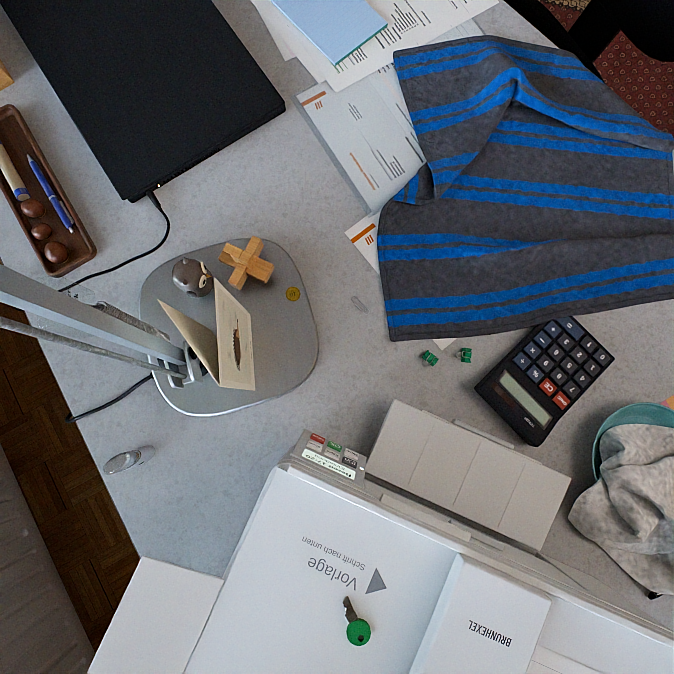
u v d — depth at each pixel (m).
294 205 0.603
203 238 0.595
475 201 0.600
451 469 0.524
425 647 0.348
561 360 0.561
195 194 0.604
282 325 0.563
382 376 0.570
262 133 0.618
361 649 0.364
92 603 1.228
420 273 0.585
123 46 0.610
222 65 0.606
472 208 0.599
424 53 0.631
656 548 0.526
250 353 0.540
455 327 0.575
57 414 1.303
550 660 0.367
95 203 0.602
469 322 0.576
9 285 0.232
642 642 0.370
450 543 0.369
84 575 1.239
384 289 0.582
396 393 0.567
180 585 0.356
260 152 0.614
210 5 0.620
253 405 0.551
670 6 0.751
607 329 0.581
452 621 0.344
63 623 1.052
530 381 0.556
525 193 0.603
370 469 0.528
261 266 0.534
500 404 0.538
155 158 0.586
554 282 0.585
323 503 0.381
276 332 0.562
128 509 0.545
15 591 0.968
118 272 0.588
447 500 0.523
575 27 0.977
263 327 0.562
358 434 0.560
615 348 0.578
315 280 0.588
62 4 0.620
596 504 0.523
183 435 0.558
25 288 0.245
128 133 0.591
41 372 1.320
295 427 0.561
